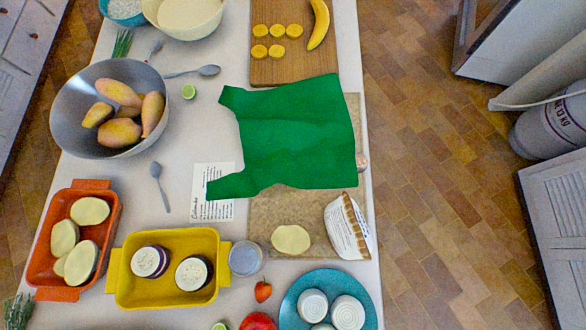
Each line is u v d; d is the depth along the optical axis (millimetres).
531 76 1264
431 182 1413
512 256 1287
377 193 1399
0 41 1394
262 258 472
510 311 1211
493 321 1199
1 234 1363
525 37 1264
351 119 670
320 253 567
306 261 566
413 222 1347
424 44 1712
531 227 1298
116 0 762
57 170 644
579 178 1054
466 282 1253
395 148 1481
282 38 741
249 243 471
